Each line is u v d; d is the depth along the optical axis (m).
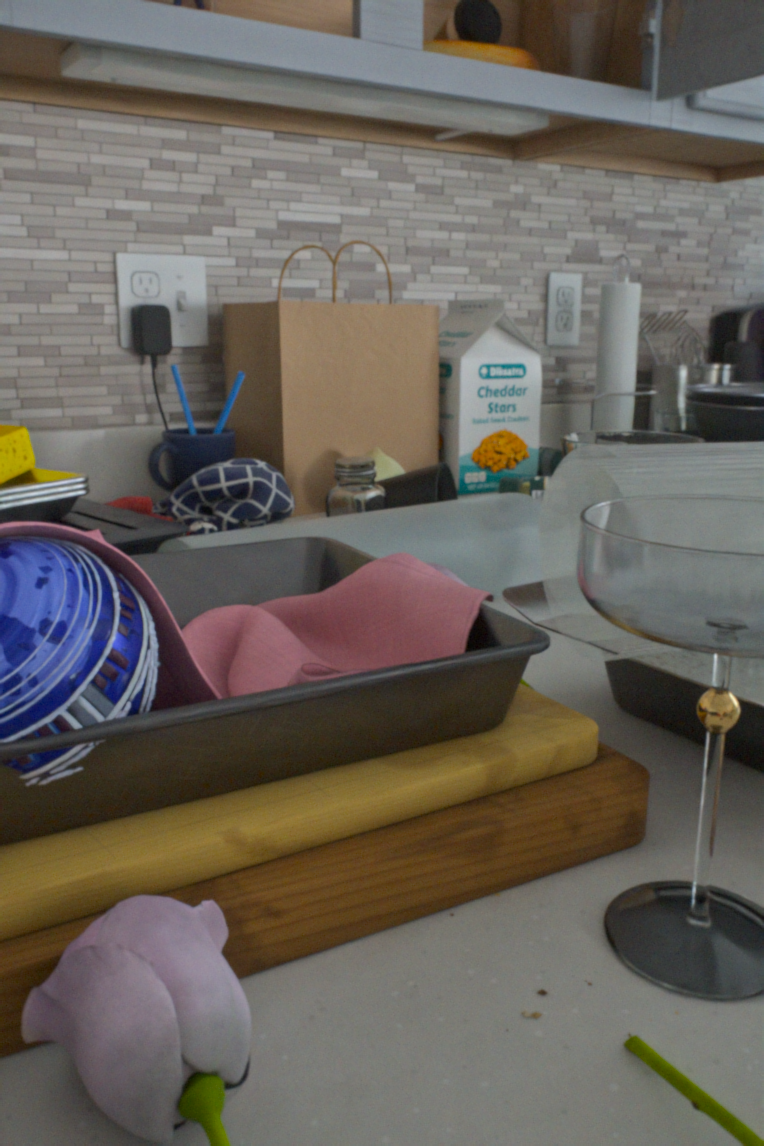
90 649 0.330
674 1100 0.290
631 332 1.465
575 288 1.569
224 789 0.375
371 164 1.340
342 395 1.187
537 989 0.339
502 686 0.426
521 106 1.106
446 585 0.502
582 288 1.587
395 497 0.972
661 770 0.506
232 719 0.361
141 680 0.349
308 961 0.353
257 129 1.246
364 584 0.515
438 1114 0.285
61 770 0.335
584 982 0.342
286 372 1.126
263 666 0.454
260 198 1.267
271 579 0.611
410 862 0.369
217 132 1.218
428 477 0.964
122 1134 0.278
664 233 1.658
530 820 0.395
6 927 0.311
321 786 0.384
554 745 0.424
